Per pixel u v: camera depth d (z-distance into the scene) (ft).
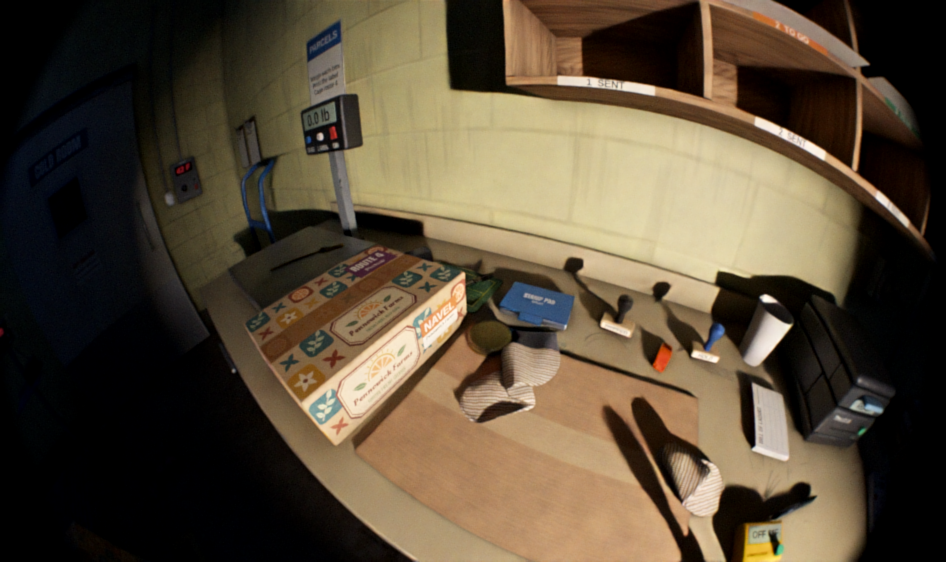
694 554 0.421
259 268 1.903
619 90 0.791
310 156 3.319
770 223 1.047
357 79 2.270
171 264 4.229
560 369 1.300
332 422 0.932
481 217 2.380
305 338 1.070
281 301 1.308
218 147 4.764
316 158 3.262
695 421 0.906
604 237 1.869
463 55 1.682
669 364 1.244
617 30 0.952
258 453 3.213
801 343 0.824
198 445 2.960
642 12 0.656
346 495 0.795
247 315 1.739
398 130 2.362
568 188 1.846
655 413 1.001
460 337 1.533
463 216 2.477
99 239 2.197
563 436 0.992
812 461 0.393
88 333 1.999
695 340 1.359
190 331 4.948
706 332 1.400
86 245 1.854
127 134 2.172
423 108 2.110
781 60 0.365
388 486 0.847
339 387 0.932
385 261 1.630
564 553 0.586
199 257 5.162
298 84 2.747
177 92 3.050
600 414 1.055
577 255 2.003
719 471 0.669
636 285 1.831
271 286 1.655
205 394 3.978
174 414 3.314
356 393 1.020
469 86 1.810
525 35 0.953
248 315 1.740
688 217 1.435
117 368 2.790
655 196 1.516
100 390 2.156
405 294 1.334
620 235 1.791
